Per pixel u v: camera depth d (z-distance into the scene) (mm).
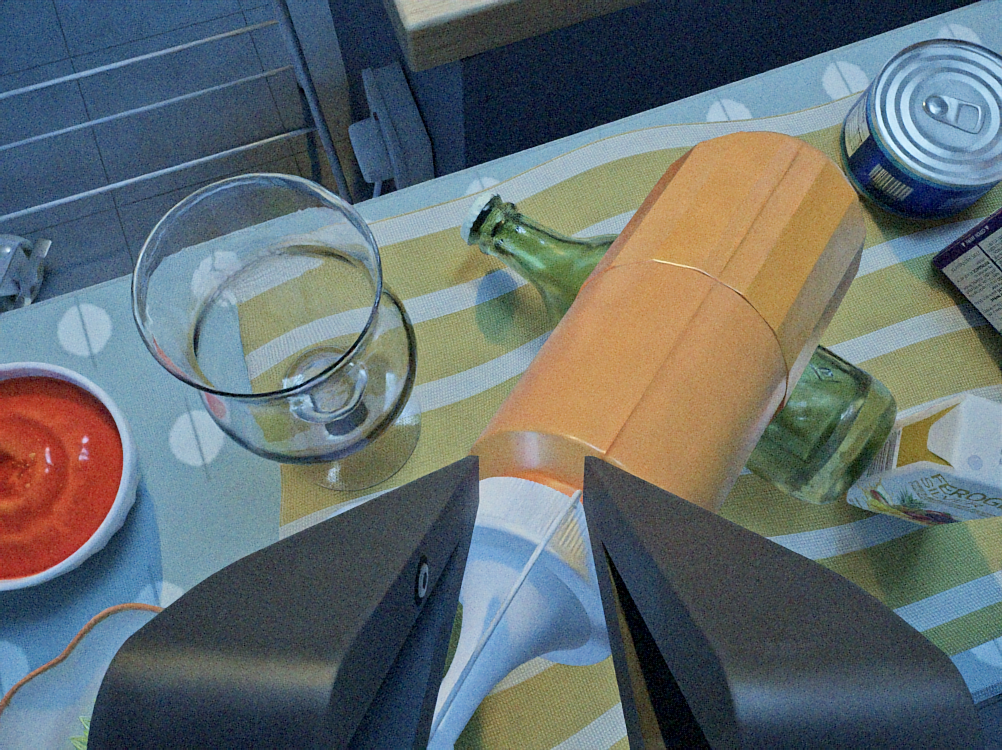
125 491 366
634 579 105
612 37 519
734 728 68
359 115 1454
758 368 186
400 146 701
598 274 208
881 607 81
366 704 81
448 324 433
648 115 470
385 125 705
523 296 439
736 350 183
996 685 399
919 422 348
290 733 68
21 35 1469
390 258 442
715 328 183
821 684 69
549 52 509
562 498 155
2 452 375
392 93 716
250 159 1424
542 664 391
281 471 410
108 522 361
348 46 1196
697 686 79
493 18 460
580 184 457
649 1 499
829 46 635
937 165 424
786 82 479
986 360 438
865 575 407
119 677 70
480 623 152
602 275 205
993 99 435
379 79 719
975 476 318
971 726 67
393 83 719
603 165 460
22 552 365
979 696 398
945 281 449
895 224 457
